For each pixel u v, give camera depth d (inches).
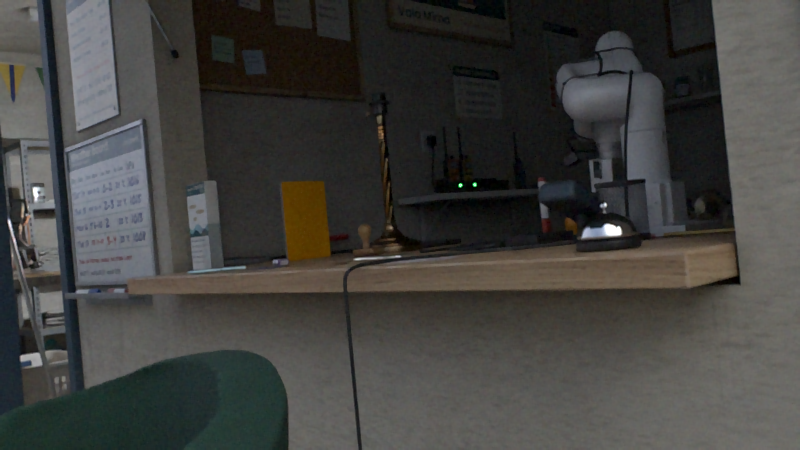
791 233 33.06
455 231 118.32
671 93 148.02
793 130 32.77
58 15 91.84
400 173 110.94
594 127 69.63
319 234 81.08
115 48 80.90
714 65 141.69
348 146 104.37
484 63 126.67
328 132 102.09
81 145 87.89
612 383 39.85
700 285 32.54
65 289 92.44
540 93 137.28
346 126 104.40
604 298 39.91
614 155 69.86
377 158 107.98
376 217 106.95
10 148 203.73
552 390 42.63
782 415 33.76
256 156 93.79
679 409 37.24
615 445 39.93
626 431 39.41
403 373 51.37
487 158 125.24
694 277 31.89
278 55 96.85
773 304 33.77
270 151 95.30
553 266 36.32
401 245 72.28
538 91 136.89
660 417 37.99
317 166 100.33
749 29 33.85
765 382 34.21
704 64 143.03
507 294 44.56
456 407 48.01
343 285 45.69
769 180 33.60
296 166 97.93
